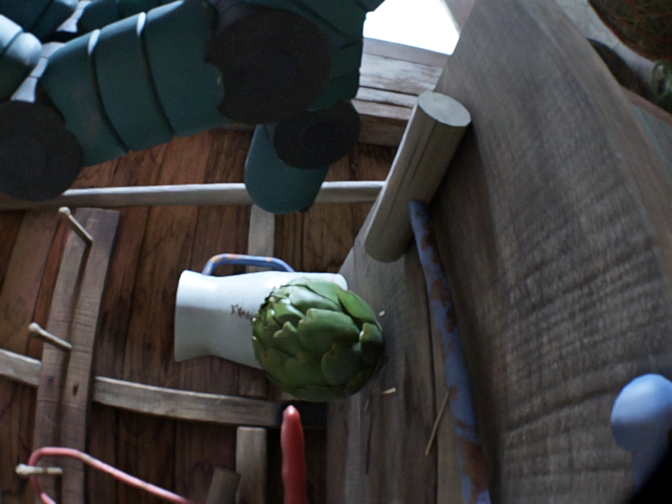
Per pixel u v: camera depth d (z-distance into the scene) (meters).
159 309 0.622
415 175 0.214
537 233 0.135
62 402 0.412
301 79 0.075
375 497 0.258
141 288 0.635
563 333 0.112
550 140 0.129
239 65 0.069
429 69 0.925
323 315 0.261
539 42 0.132
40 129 0.063
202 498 0.467
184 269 0.667
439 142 0.195
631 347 0.078
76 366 0.444
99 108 0.066
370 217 0.382
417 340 0.241
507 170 0.160
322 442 0.548
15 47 0.058
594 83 0.110
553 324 0.118
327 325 0.257
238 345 0.412
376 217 0.258
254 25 0.064
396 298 0.290
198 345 0.412
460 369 0.158
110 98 0.065
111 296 0.615
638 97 0.186
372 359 0.268
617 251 0.091
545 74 0.130
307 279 0.290
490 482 0.128
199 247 0.690
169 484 0.471
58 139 0.067
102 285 0.513
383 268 0.328
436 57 0.972
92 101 0.065
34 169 0.069
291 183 0.145
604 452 0.074
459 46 0.207
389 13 1.092
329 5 0.065
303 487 0.286
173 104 0.070
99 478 0.446
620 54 0.709
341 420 0.406
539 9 0.137
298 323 0.261
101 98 0.065
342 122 0.130
